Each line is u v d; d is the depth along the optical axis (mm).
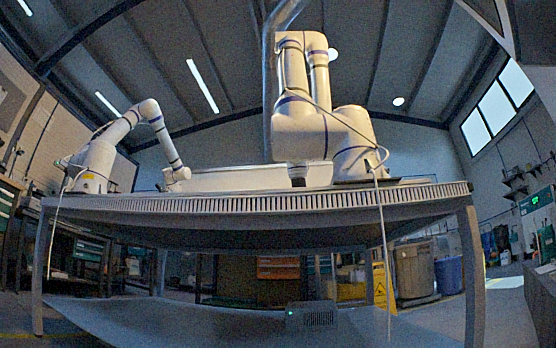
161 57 4145
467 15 2384
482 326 327
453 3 2214
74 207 625
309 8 3498
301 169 1066
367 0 3021
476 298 371
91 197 689
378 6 3063
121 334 577
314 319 973
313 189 584
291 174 1077
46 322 615
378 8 3102
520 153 2407
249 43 4426
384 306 1521
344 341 726
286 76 807
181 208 569
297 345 732
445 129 4993
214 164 5582
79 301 780
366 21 3450
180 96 5347
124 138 5953
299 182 1067
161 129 1391
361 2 3098
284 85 775
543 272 389
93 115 4557
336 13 3469
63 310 554
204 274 4432
